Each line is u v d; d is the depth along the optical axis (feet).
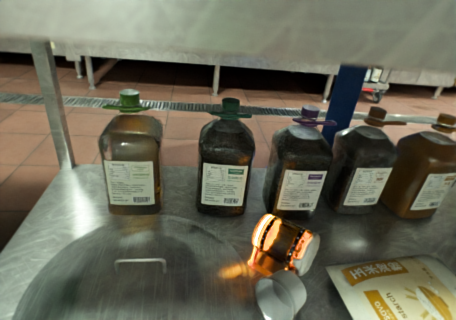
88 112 5.921
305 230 2.229
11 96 6.260
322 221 2.837
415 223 2.958
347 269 2.159
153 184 2.468
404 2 0.360
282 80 9.620
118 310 1.658
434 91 10.632
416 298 1.928
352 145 2.655
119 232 2.254
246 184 2.594
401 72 8.816
